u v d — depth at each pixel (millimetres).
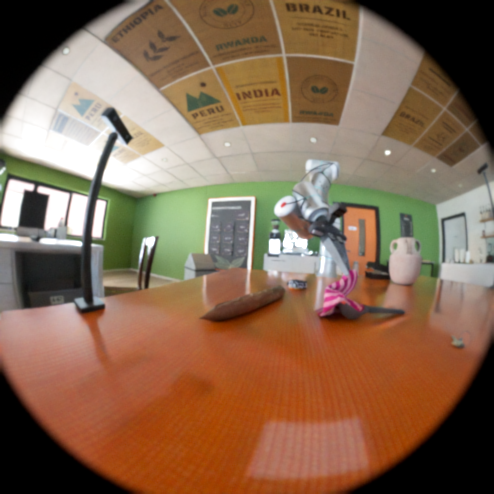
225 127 1640
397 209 2322
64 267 690
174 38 328
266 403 92
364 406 55
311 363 148
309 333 230
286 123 1460
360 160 1770
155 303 318
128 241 4306
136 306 277
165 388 96
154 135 1650
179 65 644
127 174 2728
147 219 4254
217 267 3316
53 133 653
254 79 872
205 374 130
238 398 99
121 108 965
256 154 2245
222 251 3299
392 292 414
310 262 2392
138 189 3735
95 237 3138
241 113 1375
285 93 1000
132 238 4449
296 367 144
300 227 605
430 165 923
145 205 4329
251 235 3106
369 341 165
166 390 94
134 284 2895
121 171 2543
